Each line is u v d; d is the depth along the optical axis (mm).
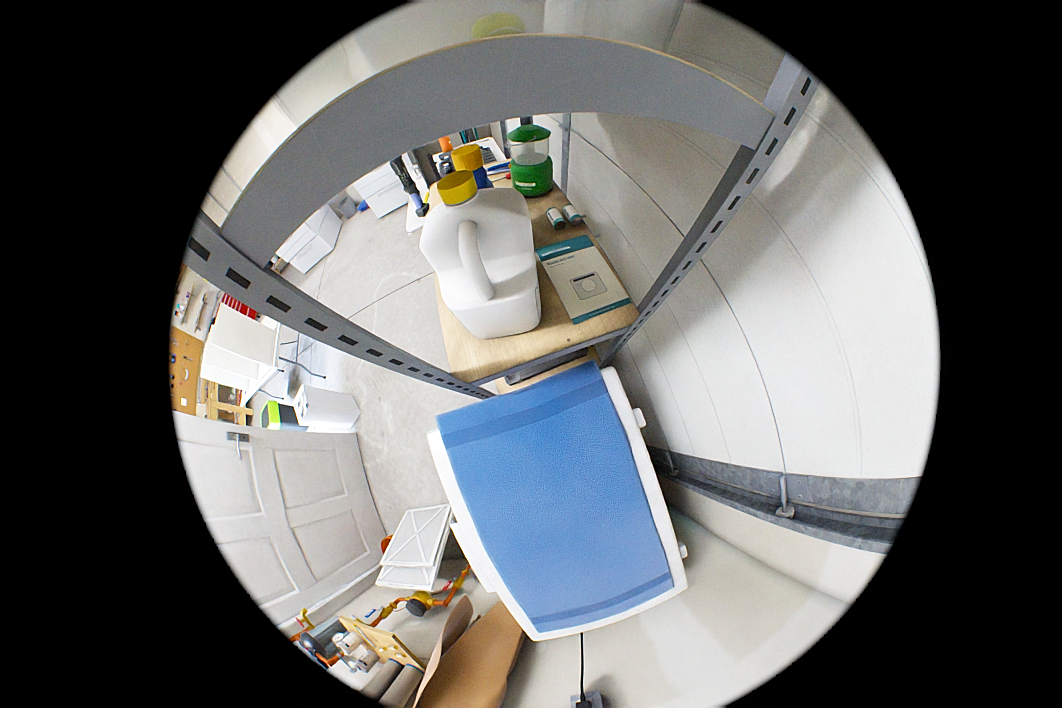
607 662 210
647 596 352
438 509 1106
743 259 263
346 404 1182
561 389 505
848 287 100
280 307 69
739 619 166
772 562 261
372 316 1495
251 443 340
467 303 302
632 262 609
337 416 1073
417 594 503
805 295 173
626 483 449
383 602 474
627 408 499
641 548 401
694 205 306
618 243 636
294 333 1471
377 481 1162
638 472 460
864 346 91
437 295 464
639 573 379
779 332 239
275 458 475
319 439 860
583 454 469
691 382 532
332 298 1565
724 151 181
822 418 171
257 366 703
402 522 986
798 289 182
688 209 325
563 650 290
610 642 288
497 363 424
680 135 229
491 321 358
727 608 229
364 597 462
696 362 489
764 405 301
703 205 287
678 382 595
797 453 222
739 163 115
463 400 1335
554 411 493
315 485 684
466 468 455
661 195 371
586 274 474
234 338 391
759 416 317
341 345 140
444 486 447
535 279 313
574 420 488
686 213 335
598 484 450
